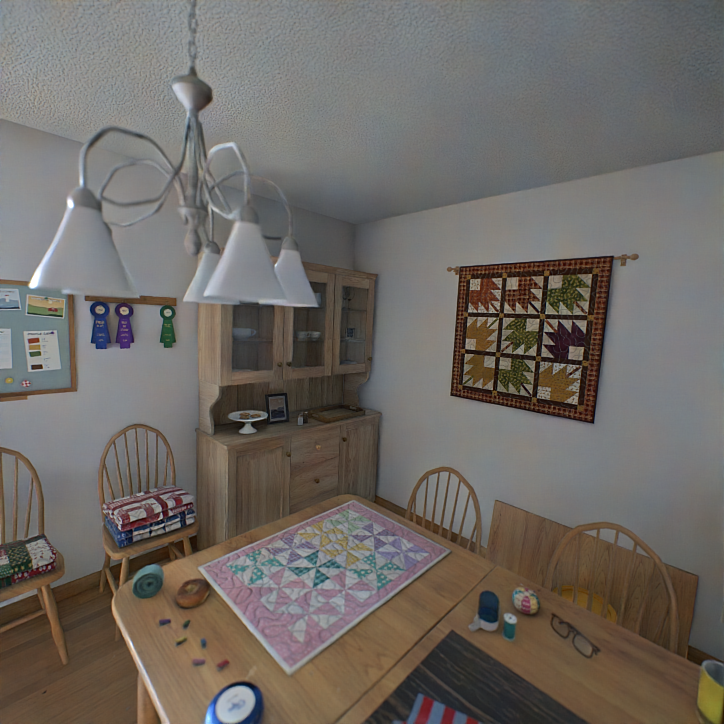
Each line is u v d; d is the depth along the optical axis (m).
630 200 1.944
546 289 2.205
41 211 1.844
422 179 2.210
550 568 1.422
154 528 1.914
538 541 2.297
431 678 0.899
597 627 1.077
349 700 0.839
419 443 2.952
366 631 1.026
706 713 0.829
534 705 0.846
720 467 1.755
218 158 2.045
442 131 1.647
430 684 0.884
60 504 2.027
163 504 1.959
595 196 2.051
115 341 2.126
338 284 2.814
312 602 1.116
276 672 0.896
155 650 0.940
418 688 0.873
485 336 2.482
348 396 3.353
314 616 1.064
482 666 0.936
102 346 2.051
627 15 0.998
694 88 1.281
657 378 1.901
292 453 2.532
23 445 1.892
